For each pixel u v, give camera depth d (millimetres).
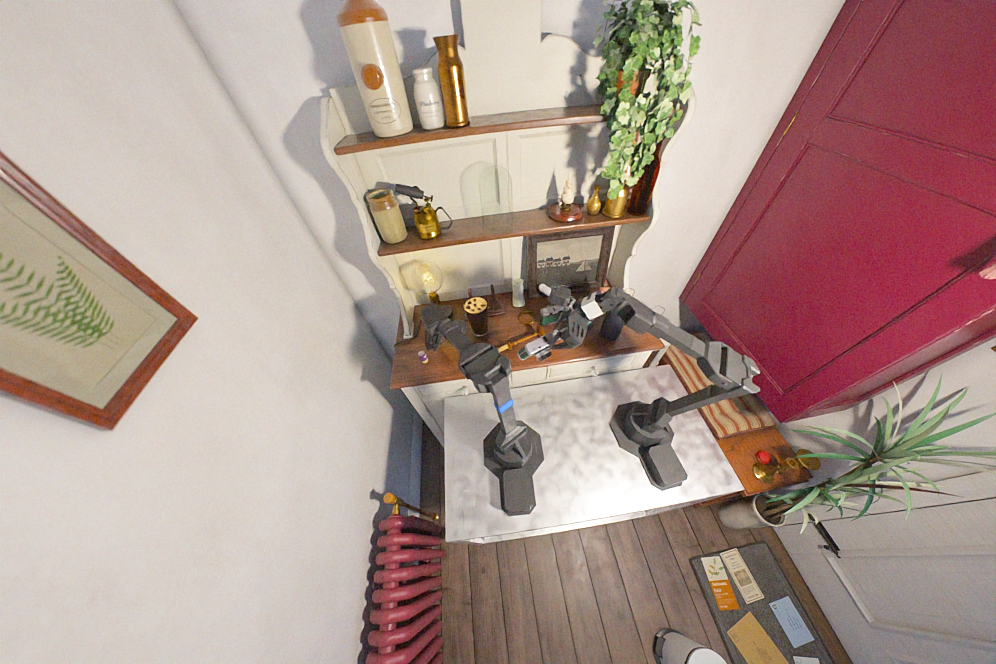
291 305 775
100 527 320
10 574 244
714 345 578
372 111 577
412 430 1714
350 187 703
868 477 785
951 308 526
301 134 702
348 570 836
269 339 674
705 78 708
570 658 1116
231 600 469
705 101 752
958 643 703
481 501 821
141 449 380
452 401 1049
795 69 704
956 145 486
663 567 1290
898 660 845
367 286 1128
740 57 676
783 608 1136
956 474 701
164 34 469
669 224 1073
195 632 401
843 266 718
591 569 1315
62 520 289
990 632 648
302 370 785
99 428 332
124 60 402
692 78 706
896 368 704
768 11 607
